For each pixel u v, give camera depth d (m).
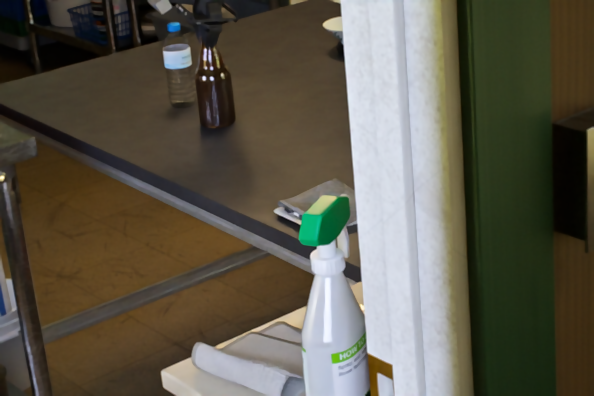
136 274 4.164
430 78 1.107
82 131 2.837
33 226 4.577
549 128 1.165
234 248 4.279
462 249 1.160
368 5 1.120
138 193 4.770
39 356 2.893
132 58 3.299
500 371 1.207
